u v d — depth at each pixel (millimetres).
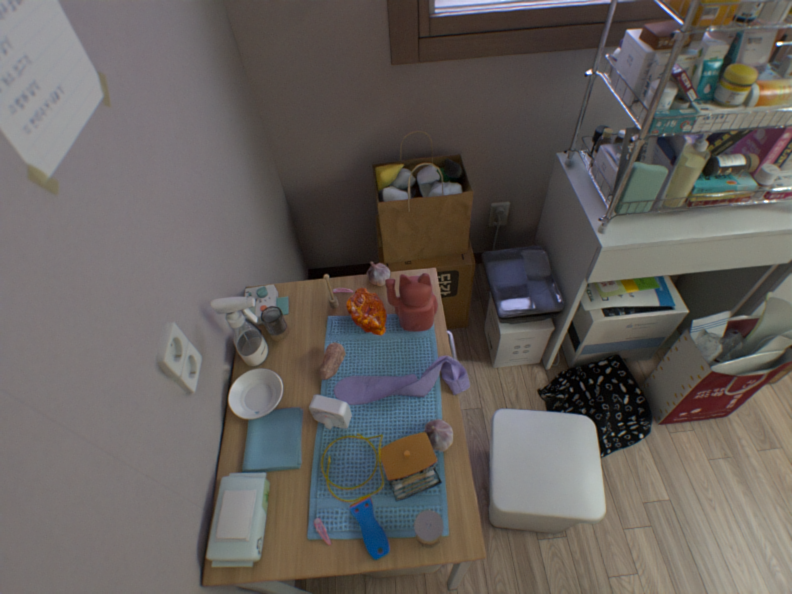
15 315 432
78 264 530
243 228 1163
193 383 768
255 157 1336
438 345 984
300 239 1869
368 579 1354
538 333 1583
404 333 1003
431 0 1206
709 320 1309
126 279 626
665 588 1297
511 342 1616
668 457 1520
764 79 974
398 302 967
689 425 1582
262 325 1040
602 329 1519
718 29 806
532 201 1810
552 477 1194
